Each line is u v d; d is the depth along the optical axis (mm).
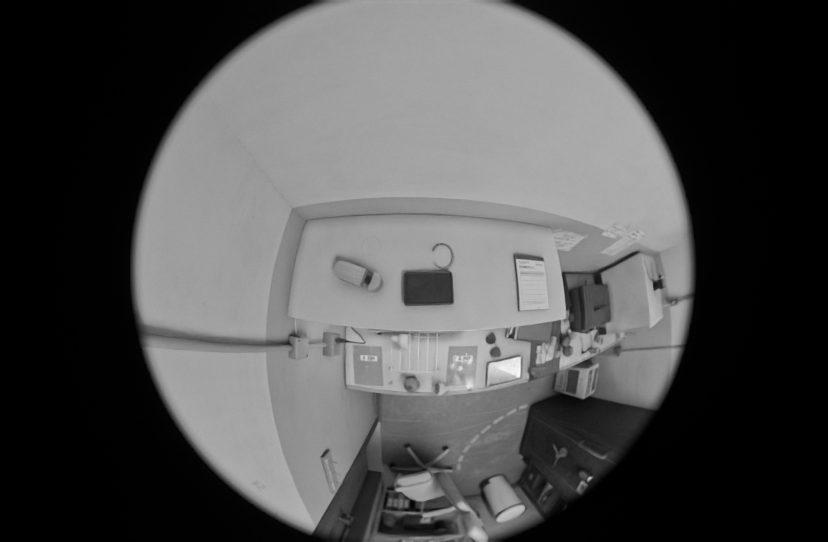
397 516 498
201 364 108
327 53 84
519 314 397
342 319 406
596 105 78
